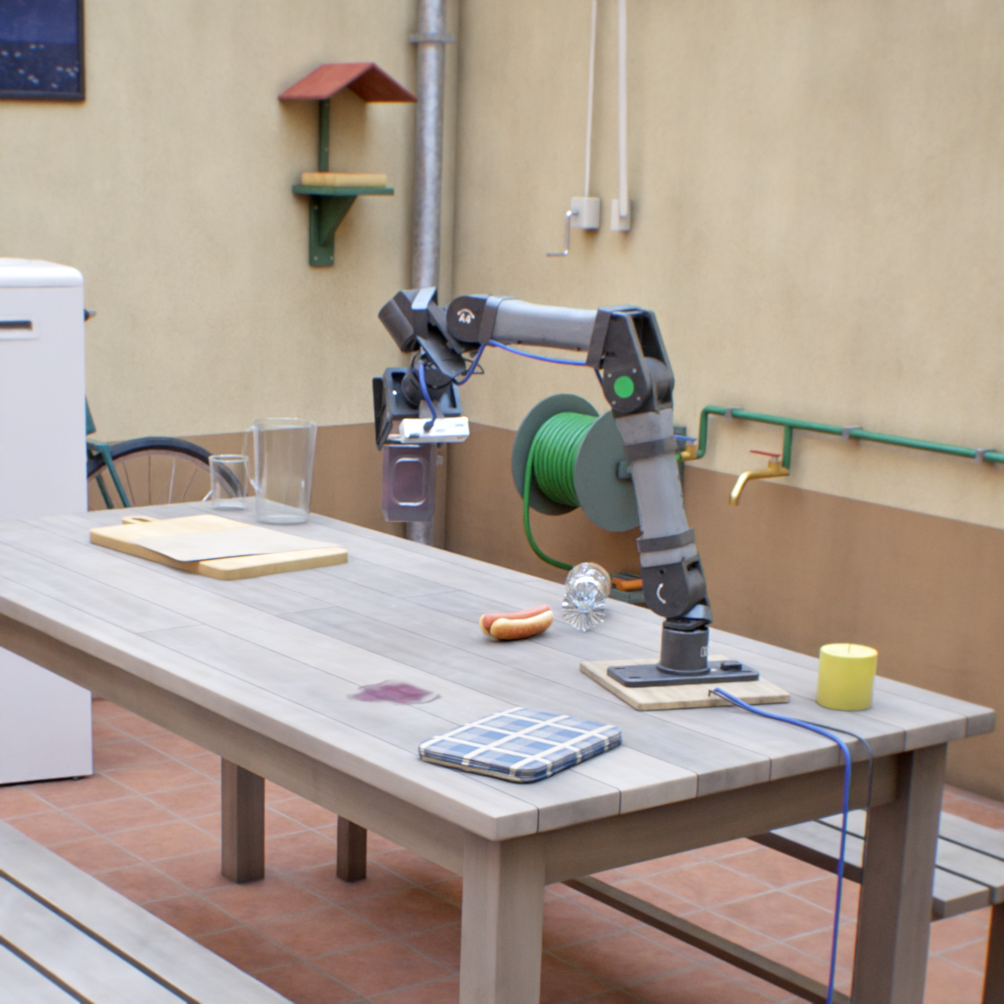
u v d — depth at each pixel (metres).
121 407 5.517
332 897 3.952
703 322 5.209
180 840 4.253
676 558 2.549
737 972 3.636
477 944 2.217
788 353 4.981
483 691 2.569
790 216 4.913
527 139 5.682
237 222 5.593
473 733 2.314
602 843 2.276
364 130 5.762
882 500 4.799
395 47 5.758
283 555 3.283
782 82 4.875
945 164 4.512
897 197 4.636
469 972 2.237
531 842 2.184
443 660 2.719
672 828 2.336
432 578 3.232
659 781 2.223
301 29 5.570
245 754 2.625
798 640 5.086
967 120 4.447
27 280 4.303
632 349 2.504
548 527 5.839
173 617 2.929
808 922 3.880
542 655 2.758
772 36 4.880
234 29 5.452
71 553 3.364
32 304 4.320
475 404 6.044
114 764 4.759
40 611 2.949
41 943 2.518
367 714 2.454
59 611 2.950
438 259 5.879
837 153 4.765
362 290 5.882
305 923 3.818
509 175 5.768
